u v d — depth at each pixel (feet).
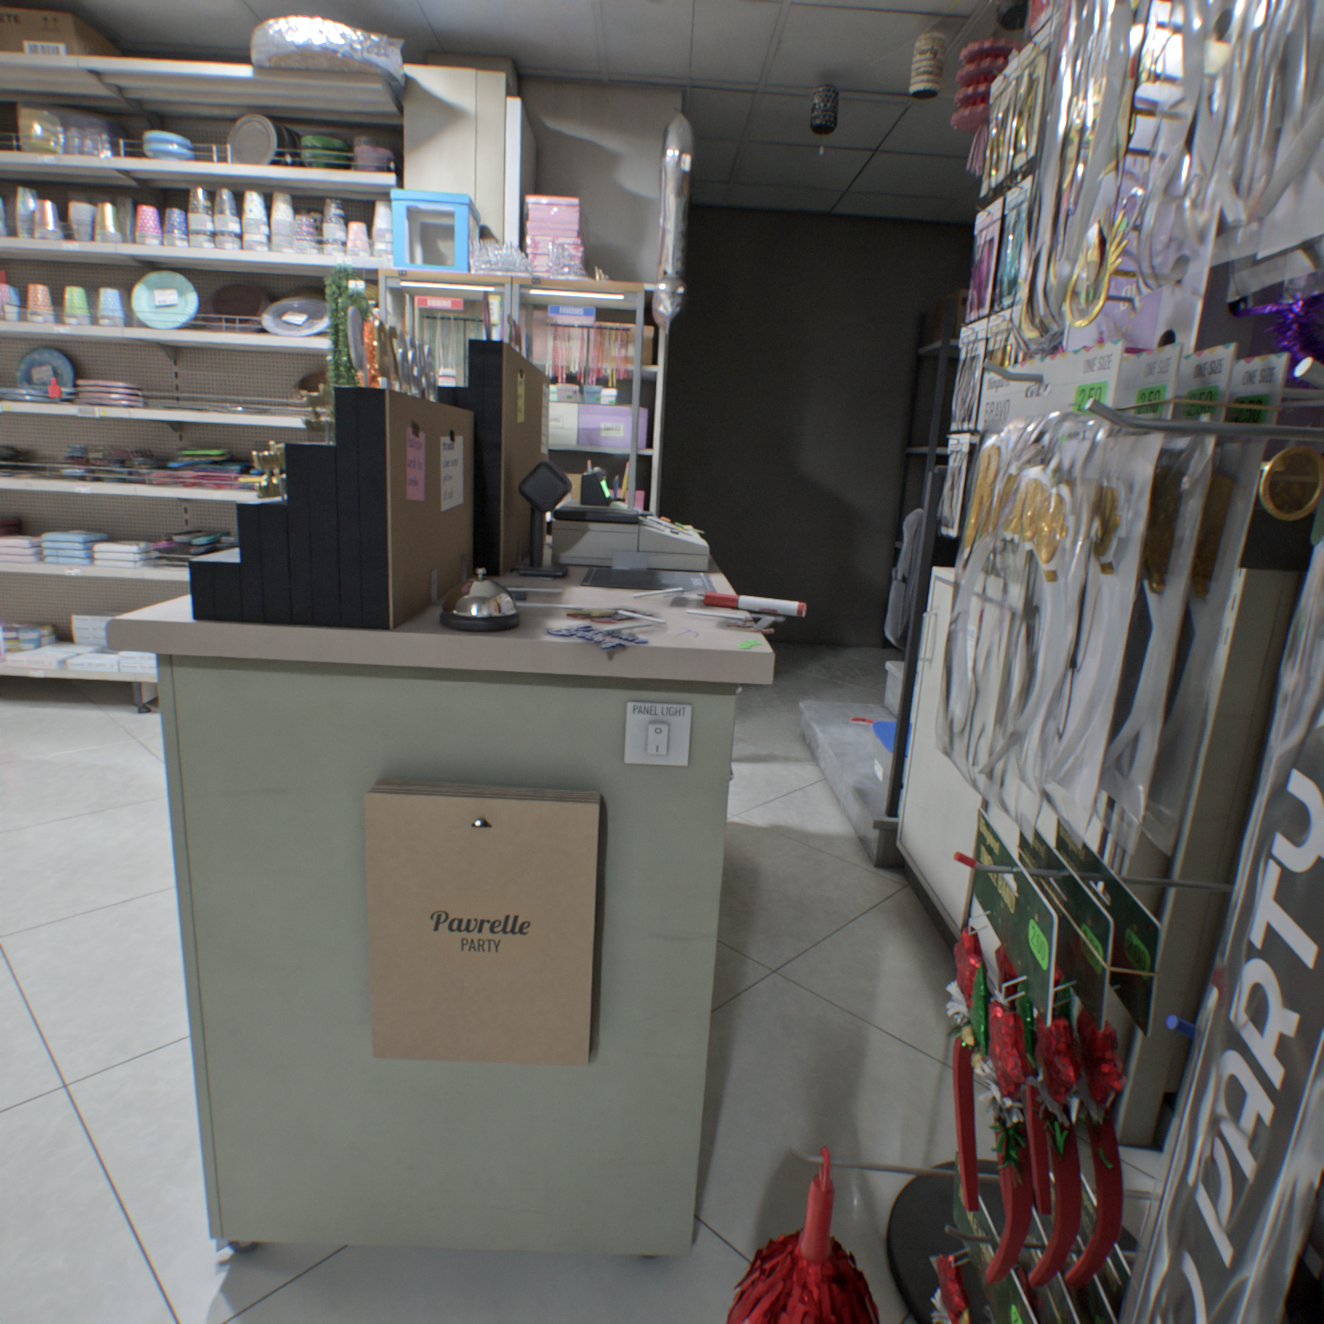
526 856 3.029
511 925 3.093
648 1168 3.569
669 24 9.214
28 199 9.993
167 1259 3.725
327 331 10.619
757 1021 5.599
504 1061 3.231
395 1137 3.509
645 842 3.211
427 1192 3.578
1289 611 3.991
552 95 10.799
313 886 3.229
